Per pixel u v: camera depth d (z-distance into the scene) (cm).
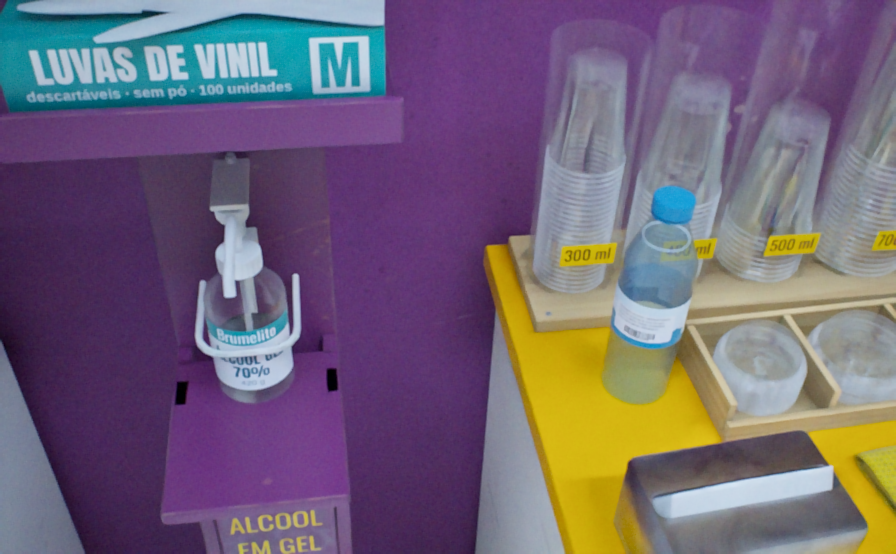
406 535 144.6
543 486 93.8
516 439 106.1
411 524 142.9
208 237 80.1
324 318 88.3
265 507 74.3
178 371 85.0
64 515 118.9
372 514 139.7
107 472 124.4
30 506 106.2
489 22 90.6
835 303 99.0
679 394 89.1
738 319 91.2
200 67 56.5
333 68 57.9
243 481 75.7
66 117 55.8
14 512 100.9
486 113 97.3
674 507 67.8
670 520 67.8
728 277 100.3
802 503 69.4
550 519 91.7
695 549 65.9
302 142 59.4
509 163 101.9
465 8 89.3
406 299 112.5
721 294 98.1
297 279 83.8
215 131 57.9
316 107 57.9
